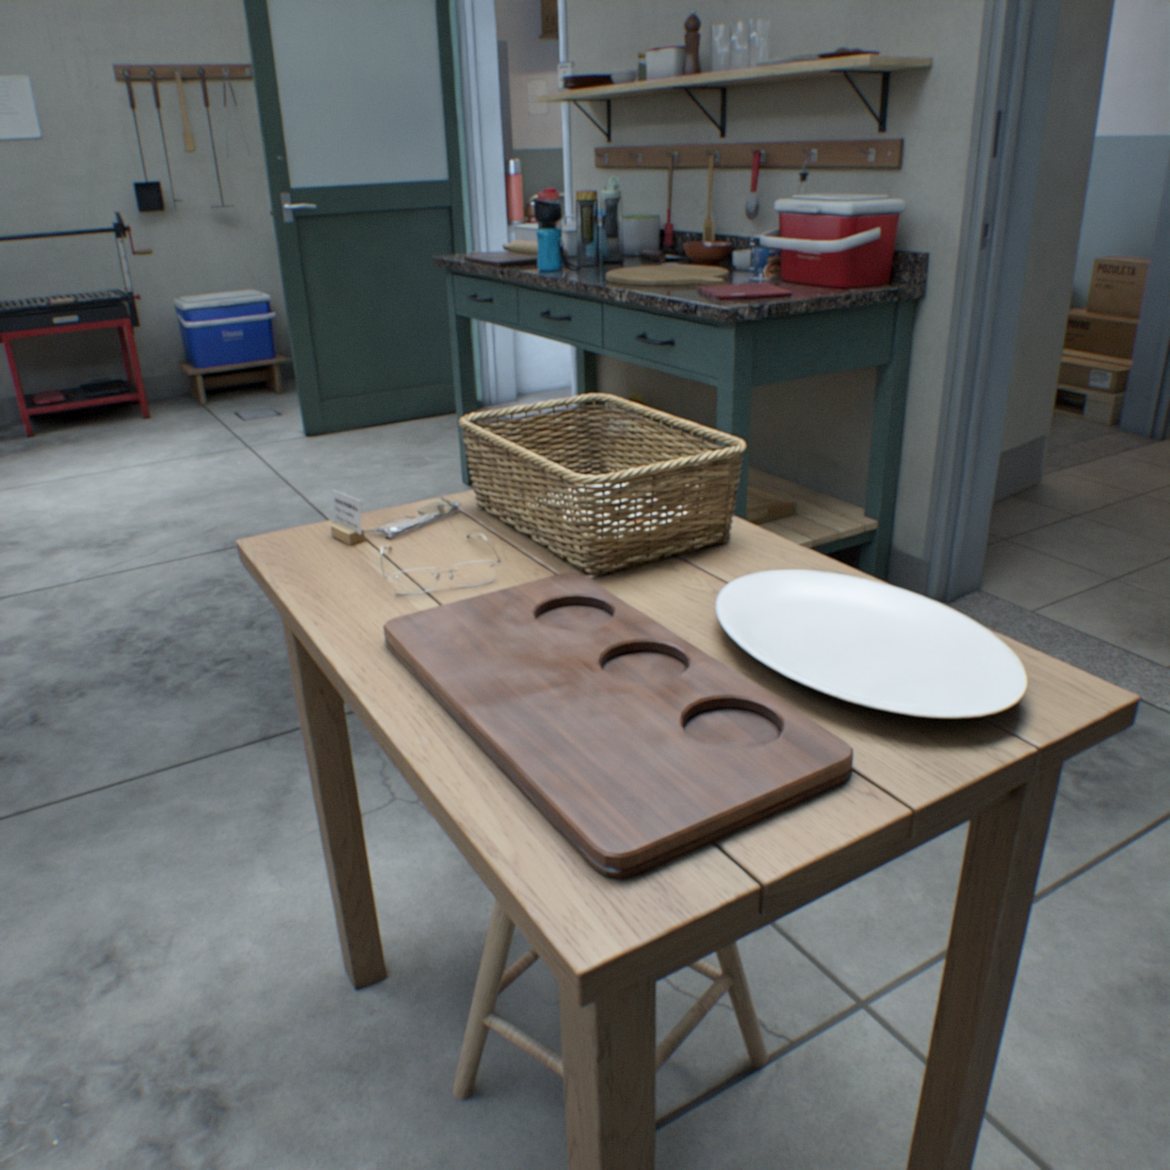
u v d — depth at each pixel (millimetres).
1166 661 2458
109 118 4993
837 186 2725
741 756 772
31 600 3024
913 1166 1184
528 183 6306
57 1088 1404
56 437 4865
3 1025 1511
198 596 3013
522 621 1005
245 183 5441
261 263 5634
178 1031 1497
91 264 5184
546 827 733
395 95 4339
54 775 2144
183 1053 1459
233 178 5400
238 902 1761
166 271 5388
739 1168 1269
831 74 2545
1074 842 1839
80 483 4134
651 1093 756
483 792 775
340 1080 1411
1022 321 3283
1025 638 2597
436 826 1949
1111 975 1539
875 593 1042
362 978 1561
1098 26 3050
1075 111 3109
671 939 637
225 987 1577
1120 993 1505
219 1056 1453
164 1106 1375
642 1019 717
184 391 5650
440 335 4842
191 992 1569
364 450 4448
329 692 1354
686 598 1095
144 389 5090
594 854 680
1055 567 3018
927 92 2400
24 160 4864
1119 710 860
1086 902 1691
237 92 5260
